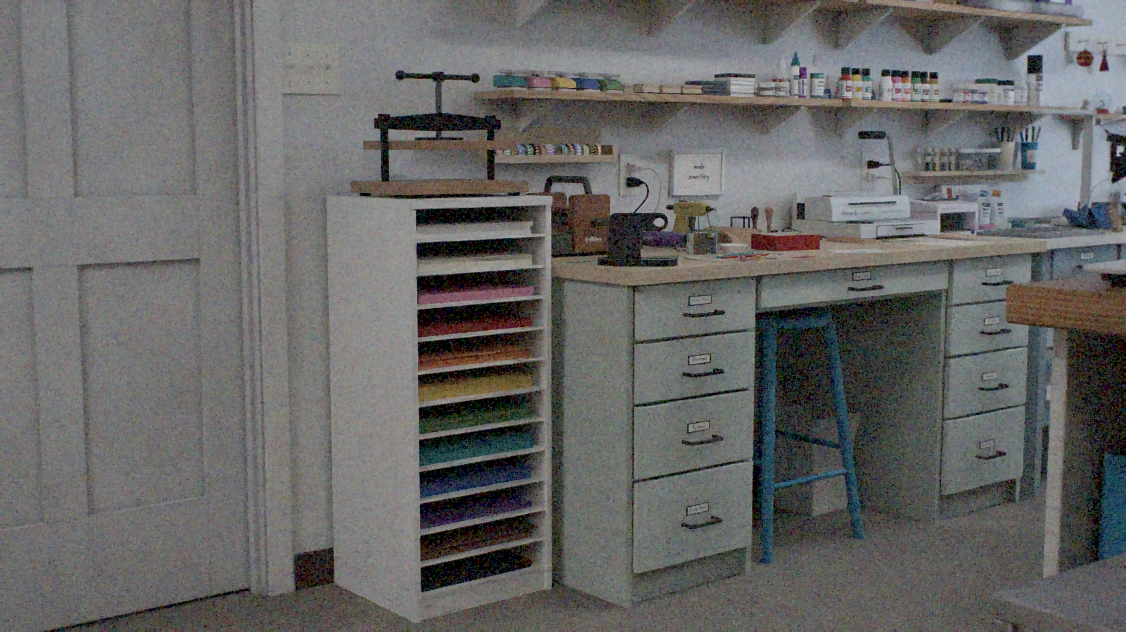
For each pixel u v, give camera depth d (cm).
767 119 404.7
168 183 302.8
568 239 335.2
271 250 310.2
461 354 305.4
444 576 310.3
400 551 303.6
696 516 319.0
